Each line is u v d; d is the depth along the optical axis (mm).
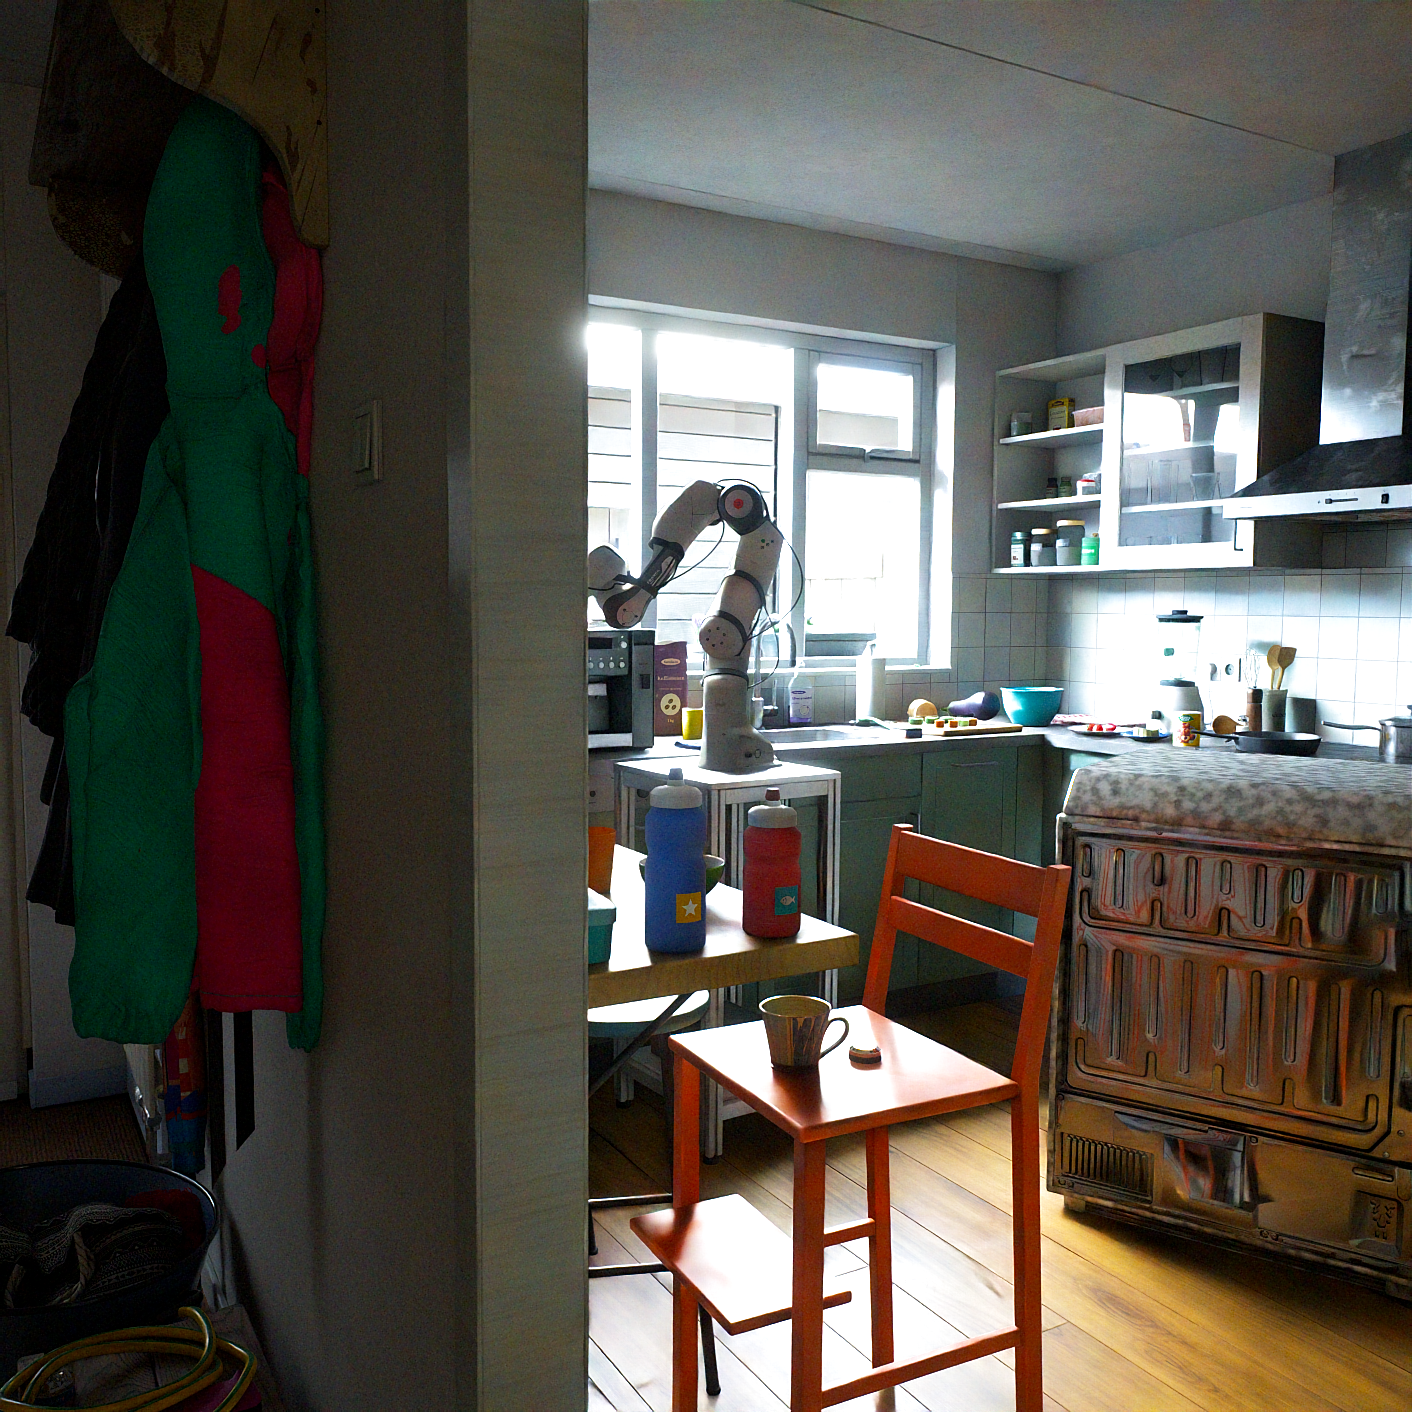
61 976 3391
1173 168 3754
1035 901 1845
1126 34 2877
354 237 1368
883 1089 1783
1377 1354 2302
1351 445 3596
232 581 1529
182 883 1589
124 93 1769
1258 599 4226
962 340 4741
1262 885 2576
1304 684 4092
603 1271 2146
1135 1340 2341
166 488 1550
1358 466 3494
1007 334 4846
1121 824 2709
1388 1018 2456
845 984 3957
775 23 2834
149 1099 2400
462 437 1089
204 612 1523
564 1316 1177
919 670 4728
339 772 1499
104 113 1842
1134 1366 2261
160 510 1550
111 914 1581
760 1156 3110
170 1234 2205
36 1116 3328
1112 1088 2762
